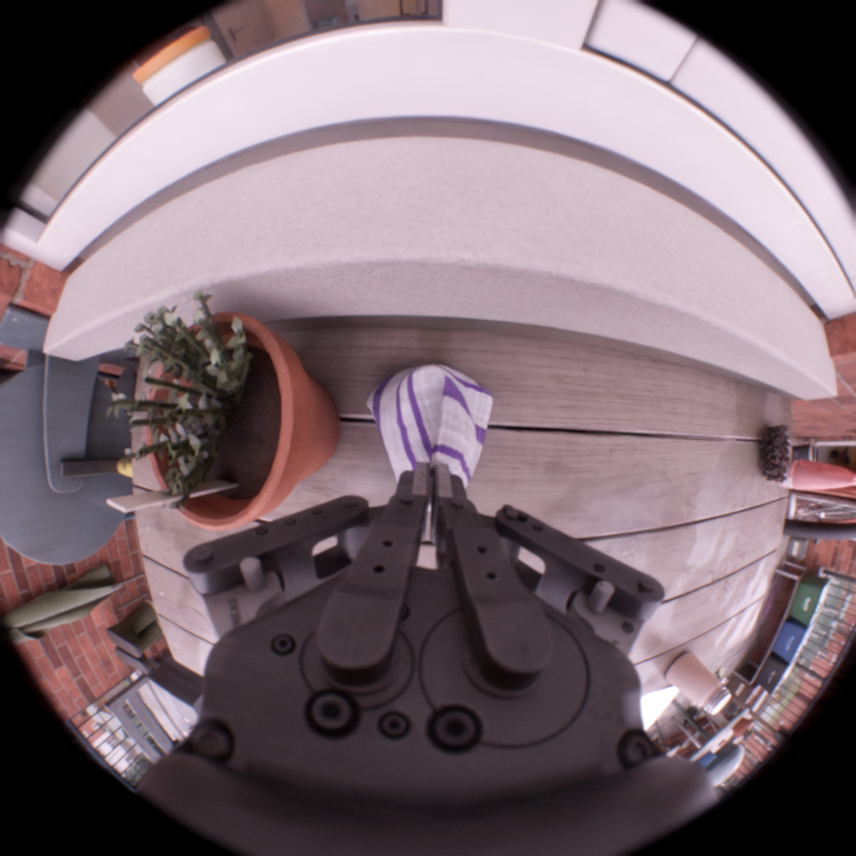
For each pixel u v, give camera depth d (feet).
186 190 0.392
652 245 0.312
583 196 0.316
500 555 0.190
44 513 0.345
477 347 0.730
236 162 0.392
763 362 0.373
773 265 0.380
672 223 0.316
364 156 0.321
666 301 0.315
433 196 0.315
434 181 0.317
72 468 0.508
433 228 0.312
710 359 0.472
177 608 0.692
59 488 0.435
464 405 0.527
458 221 0.312
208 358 0.337
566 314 0.435
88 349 0.443
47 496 0.377
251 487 0.435
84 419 0.598
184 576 0.707
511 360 0.728
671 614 0.684
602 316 0.415
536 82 0.183
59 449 0.453
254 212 0.317
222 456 0.426
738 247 0.317
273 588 0.169
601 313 0.405
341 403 0.725
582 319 0.443
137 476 0.717
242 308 0.430
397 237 0.311
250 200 0.319
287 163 0.323
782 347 0.306
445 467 0.411
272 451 0.429
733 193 0.211
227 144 0.254
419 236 0.311
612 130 0.231
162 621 0.686
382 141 0.323
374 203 0.315
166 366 0.319
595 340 0.676
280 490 0.378
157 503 0.239
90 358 0.601
